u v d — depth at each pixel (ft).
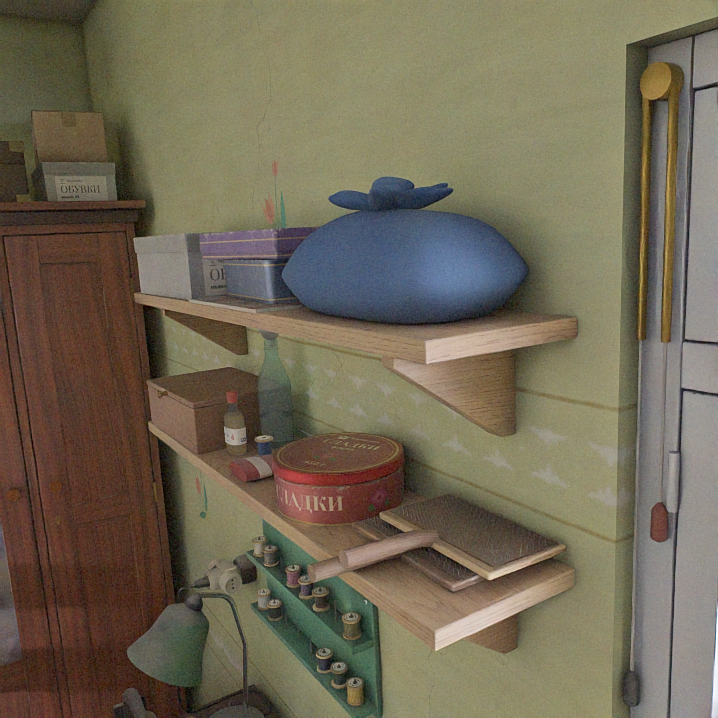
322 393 3.897
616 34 2.001
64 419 6.010
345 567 2.304
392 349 2.067
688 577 2.163
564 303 2.308
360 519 2.903
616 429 2.200
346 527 2.874
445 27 2.611
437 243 2.130
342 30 3.206
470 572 2.365
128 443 6.326
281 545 4.627
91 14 7.086
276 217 4.079
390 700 3.728
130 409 6.295
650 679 2.345
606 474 2.260
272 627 4.602
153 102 5.756
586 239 2.195
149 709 6.785
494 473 2.735
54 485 5.924
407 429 3.216
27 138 7.346
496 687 2.919
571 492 2.401
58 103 7.465
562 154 2.228
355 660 3.926
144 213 6.457
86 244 5.904
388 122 3.003
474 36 2.488
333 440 3.315
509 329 2.098
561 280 2.305
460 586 2.308
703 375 2.025
